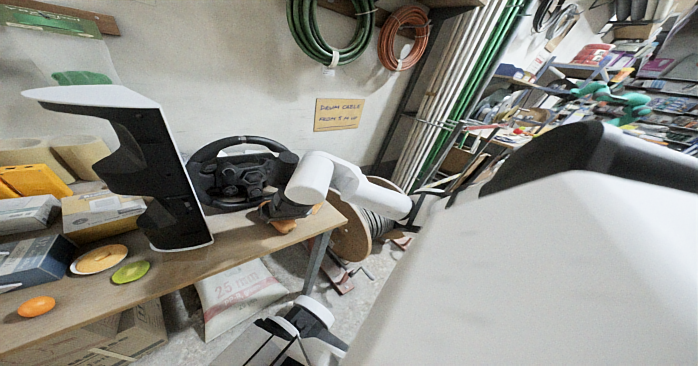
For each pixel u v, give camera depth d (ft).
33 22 1.344
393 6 2.802
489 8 3.275
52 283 1.140
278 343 1.251
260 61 2.376
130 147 1.007
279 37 2.319
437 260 0.228
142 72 1.910
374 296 3.572
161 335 2.486
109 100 0.772
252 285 3.092
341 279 3.461
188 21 1.851
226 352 1.392
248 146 3.035
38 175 1.500
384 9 2.716
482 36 3.587
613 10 7.370
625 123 6.186
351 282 3.736
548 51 6.674
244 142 1.612
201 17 1.879
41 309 0.985
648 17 7.031
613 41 9.939
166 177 1.029
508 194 0.300
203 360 2.514
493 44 3.810
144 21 1.714
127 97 0.841
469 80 4.238
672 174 0.414
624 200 0.211
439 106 4.061
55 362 1.693
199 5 1.822
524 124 8.344
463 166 5.693
